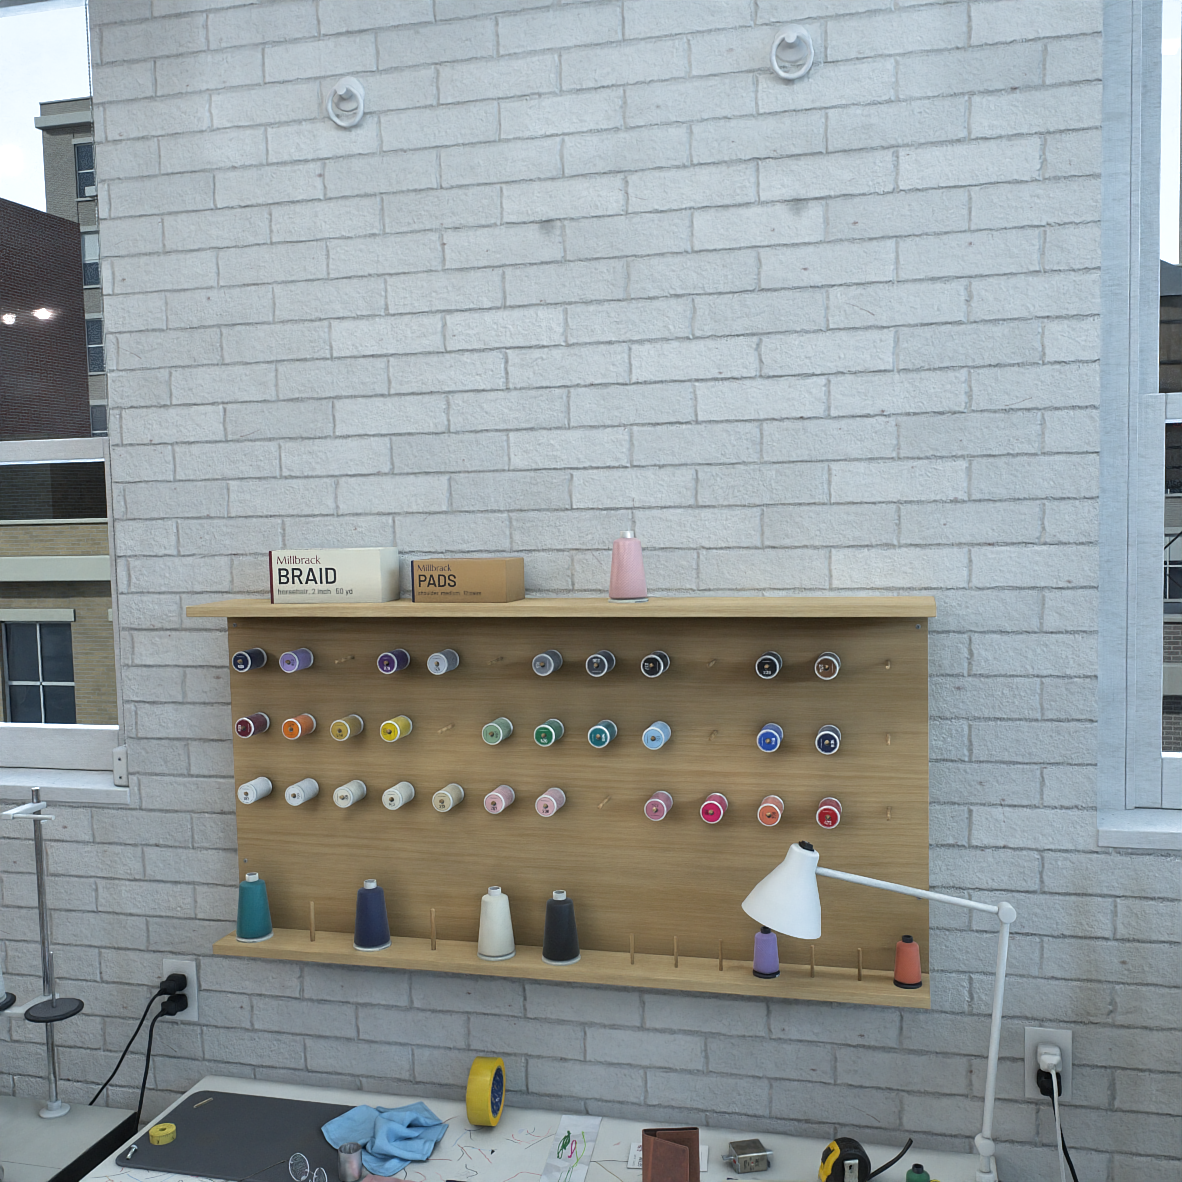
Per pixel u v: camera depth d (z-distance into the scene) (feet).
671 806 6.487
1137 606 6.418
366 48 6.756
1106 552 6.386
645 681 6.486
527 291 6.638
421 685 6.804
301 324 6.980
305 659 6.848
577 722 6.597
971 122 6.018
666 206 6.417
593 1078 6.898
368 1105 7.006
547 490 6.697
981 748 6.238
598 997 6.853
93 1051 7.714
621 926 6.625
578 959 6.512
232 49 6.953
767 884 5.888
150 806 7.473
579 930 6.686
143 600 7.373
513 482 6.742
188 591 7.293
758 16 6.228
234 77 6.963
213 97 7.005
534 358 6.657
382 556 6.649
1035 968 6.256
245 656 6.835
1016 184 5.989
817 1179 6.137
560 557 6.709
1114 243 6.262
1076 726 6.116
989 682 6.203
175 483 7.258
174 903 7.485
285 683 7.010
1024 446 6.074
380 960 6.652
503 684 6.684
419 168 6.734
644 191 6.440
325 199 6.885
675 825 6.507
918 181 6.100
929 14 6.027
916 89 6.069
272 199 6.964
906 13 6.053
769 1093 6.653
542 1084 6.978
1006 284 6.036
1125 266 6.258
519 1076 7.009
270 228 6.981
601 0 6.418
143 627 7.388
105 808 7.553
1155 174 6.404
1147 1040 6.149
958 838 6.301
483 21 6.582
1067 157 5.924
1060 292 5.978
